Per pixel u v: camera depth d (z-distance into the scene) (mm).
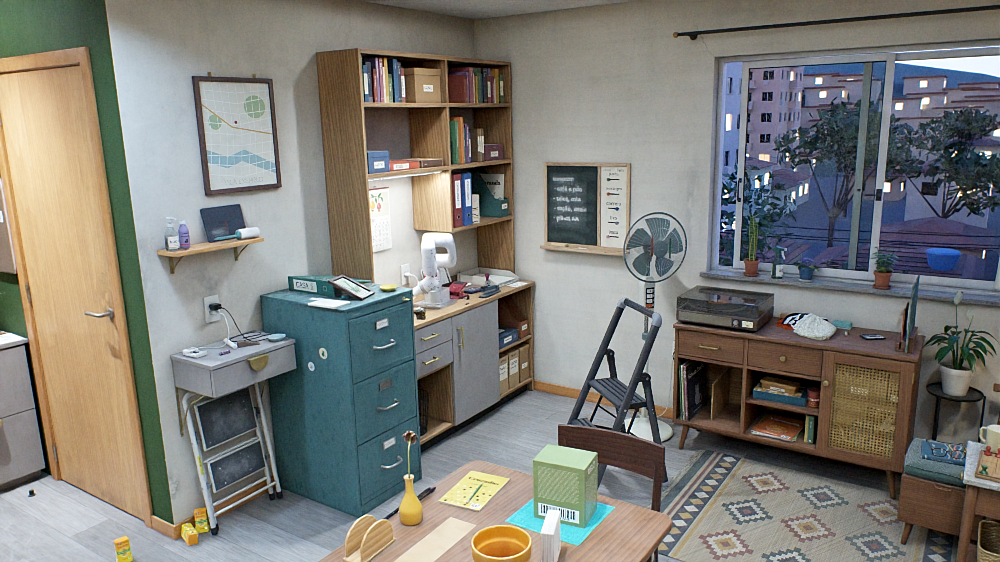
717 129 4125
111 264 3181
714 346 3864
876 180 3734
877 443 3490
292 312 3474
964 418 3645
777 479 3759
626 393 3579
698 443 4201
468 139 4437
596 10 4313
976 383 3586
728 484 3720
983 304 3481
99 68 2967
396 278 4430
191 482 3394
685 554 3137
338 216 3875
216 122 3299
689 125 4135
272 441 3766
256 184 3511
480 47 4810
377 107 3876
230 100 3347
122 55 2932
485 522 2039
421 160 4129
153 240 3120
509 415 4660
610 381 3944
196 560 3185
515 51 4669
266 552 3232
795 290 3983
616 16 4251
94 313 3269
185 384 3216
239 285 3503
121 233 3115
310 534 3366
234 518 3518
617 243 4517
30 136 3402
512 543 1775
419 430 3804
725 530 3311
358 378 3387
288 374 3582
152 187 3092
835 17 3624
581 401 3990
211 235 3303
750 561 3078
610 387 3857
